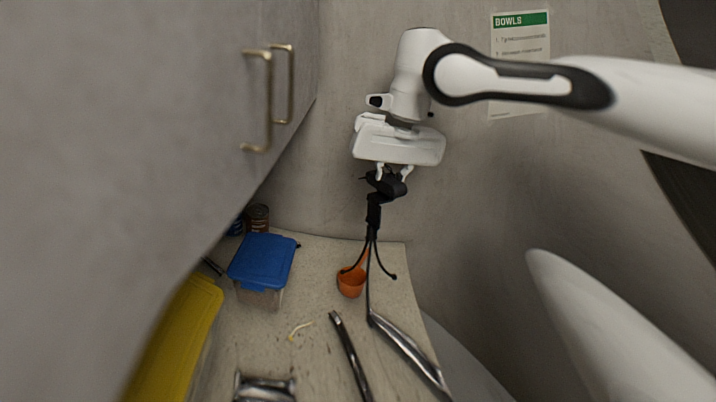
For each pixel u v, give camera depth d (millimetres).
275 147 352
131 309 97
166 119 151
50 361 73
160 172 140
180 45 168
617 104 212
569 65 235
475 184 525
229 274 407
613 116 215
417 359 337
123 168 115
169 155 150
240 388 306
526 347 464
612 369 250
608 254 431
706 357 413
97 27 110
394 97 457
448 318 504
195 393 296
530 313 461
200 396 307
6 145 62
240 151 247
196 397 299
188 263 146
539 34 508
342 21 712
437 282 516
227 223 211
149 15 142
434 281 519
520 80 267
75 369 80
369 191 636
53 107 85
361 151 446
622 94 213
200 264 515
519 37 534
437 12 625
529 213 464
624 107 211
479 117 555
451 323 502
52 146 80
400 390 325
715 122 199
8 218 61
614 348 254
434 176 577
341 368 330
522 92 261
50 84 85
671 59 481
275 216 723
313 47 644
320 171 692
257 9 298
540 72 250
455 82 320
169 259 129
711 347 411
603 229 432
